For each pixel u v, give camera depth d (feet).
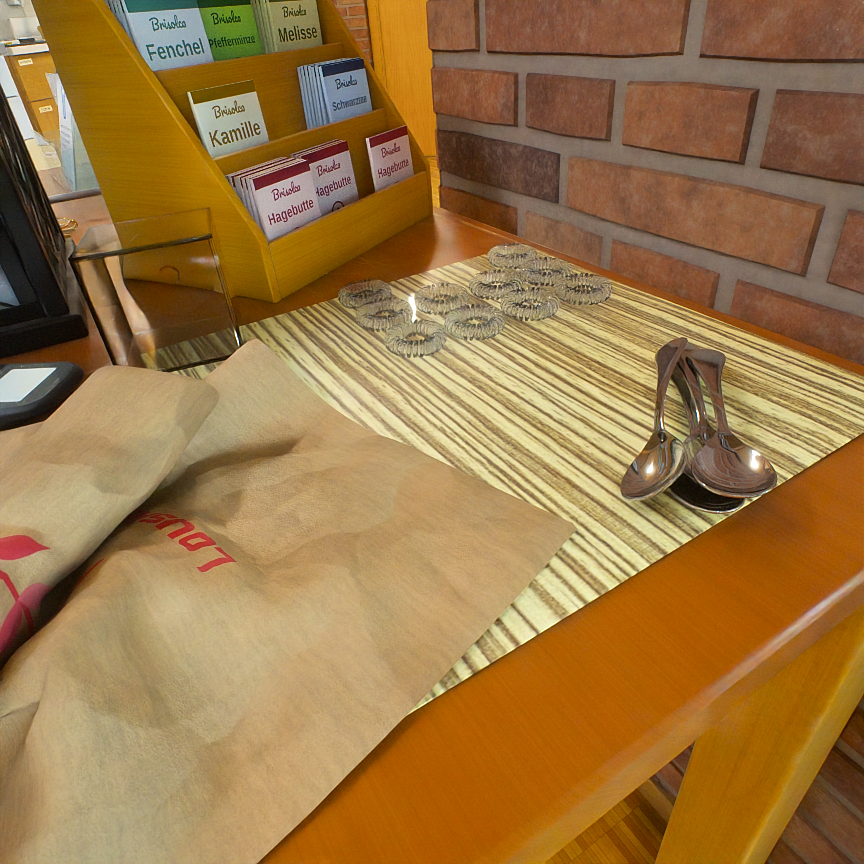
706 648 0.656
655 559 0.756
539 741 0.588
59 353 1.380
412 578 0.739
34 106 8.772
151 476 0.816
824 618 0.706
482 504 0.845
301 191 1.560
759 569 0.737
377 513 0.823
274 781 0.570
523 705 0.619
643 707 0.608
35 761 0.502
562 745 0.583
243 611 0.678
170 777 0.547
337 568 0.736
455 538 0.795
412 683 0.634
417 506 0.840
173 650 0.649
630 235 1.746
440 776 0.568
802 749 1.247
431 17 2.135
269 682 0.631
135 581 0.683
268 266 1.475
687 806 1.693
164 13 1.416
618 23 1.523
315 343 1.314
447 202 2.480
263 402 1.027
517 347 1.232
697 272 1.583
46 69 8.913
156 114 1.384
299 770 0.571
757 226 1.400
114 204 1.637
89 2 1.309
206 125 1.428
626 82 1.576
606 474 0.894
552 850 0.569
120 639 0.609
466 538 0.794
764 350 1.151
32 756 0.506
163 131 1.402
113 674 0.569
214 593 0.685
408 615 0.704
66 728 0.507
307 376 1.199
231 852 0.522
